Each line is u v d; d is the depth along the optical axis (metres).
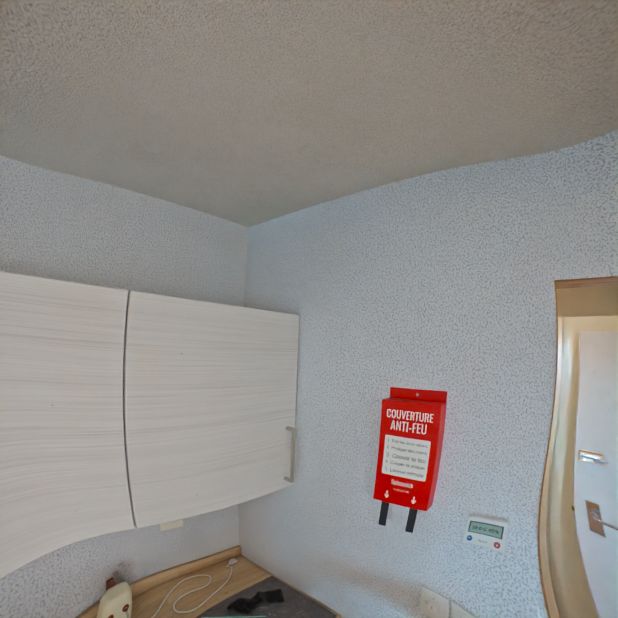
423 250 0.850
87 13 0.357
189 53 0.435
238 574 1.057
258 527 1.173
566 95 0.439
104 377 0.644
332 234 1.079
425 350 0.819
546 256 0.606
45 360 0.541
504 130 0.564
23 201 0.717
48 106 0.516
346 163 0.848
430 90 0.504
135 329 0.709
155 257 1.081
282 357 1.063
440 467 0.737
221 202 1.141
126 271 0.999
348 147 0.767
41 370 0.531
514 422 0.623
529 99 0.455
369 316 0.951
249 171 0.915
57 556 0.716
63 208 0.821
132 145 0.730
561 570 1.393
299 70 0.498
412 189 0.885
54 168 0.768
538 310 0.617
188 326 0.817
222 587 0.954
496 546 0.556
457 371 0.751
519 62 0.391
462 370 0.742
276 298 1.234
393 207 0.926
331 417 1.002
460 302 0.765
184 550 1.042
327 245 1.089
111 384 0.655
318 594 0.912
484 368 0.702
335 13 0.354
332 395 1.010
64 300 0.582
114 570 0.823
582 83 0.420
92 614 0.758
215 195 1.081
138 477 0.673
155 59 0.438
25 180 0.716
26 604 0.676
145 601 0.833
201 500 0.797
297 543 1.022
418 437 0.749
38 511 0.484
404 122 0.632
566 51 0.377
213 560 1.115
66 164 0.760
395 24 0.361
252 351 0.971
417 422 0.758
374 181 0.939
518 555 0.541
